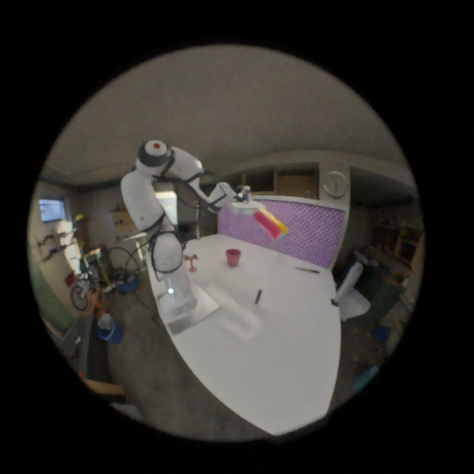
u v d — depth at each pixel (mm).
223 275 713
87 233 843
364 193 619
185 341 256
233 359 202
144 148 130
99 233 1137
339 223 533
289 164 927
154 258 209
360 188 606
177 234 303
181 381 278
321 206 636
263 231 1200
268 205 1061
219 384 106
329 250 655
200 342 263
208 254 1036
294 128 393
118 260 1644
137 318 817
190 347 235
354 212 1340
